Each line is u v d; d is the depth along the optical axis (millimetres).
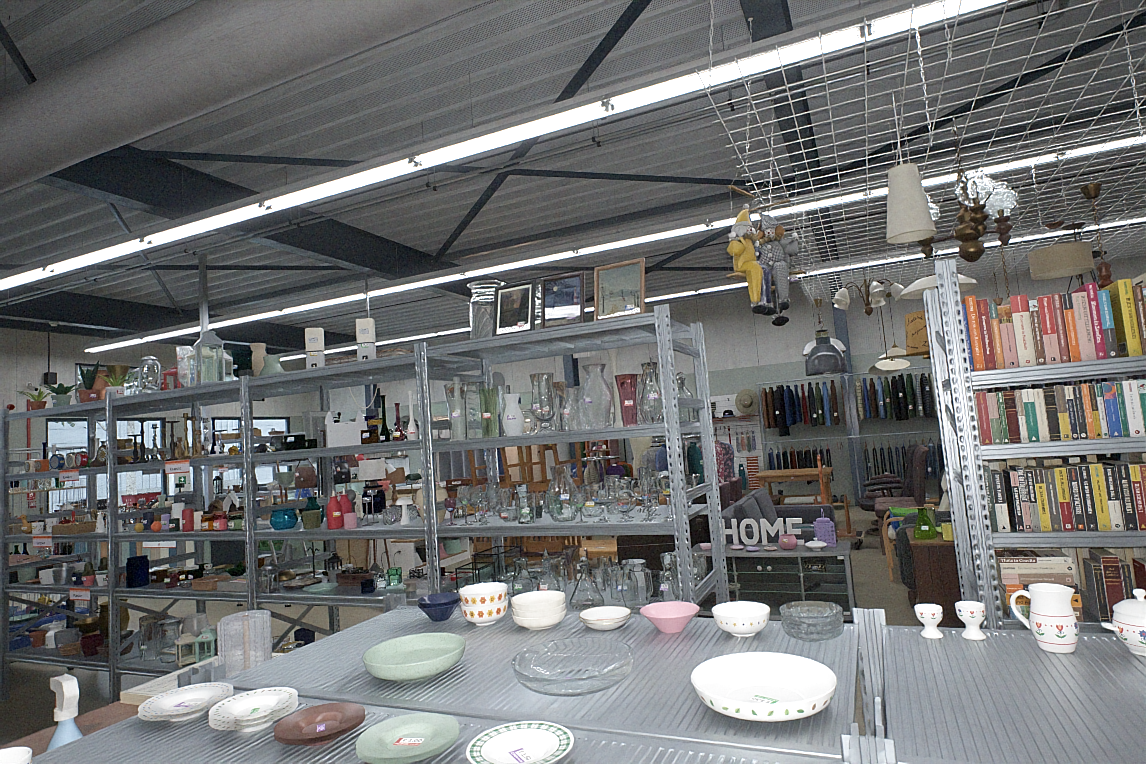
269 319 12334
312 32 2736
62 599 4863
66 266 6498
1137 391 2071
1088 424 2119
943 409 2765
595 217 8087
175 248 8157
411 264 8726
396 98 5003
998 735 874
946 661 1148
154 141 5309
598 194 7435
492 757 890
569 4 4097
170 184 5722
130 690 1783
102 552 8663
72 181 4911
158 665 3925
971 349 2269
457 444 3082
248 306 11309
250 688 1284
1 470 4610
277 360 4103
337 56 2886
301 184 5175
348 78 4795
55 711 1201
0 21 3592
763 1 3429
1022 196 8501
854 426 10805
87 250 6260
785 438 11391
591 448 12215
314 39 2765
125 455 4208
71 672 4973
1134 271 9646
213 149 5773
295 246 6816
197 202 5942
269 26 2754
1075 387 2140
